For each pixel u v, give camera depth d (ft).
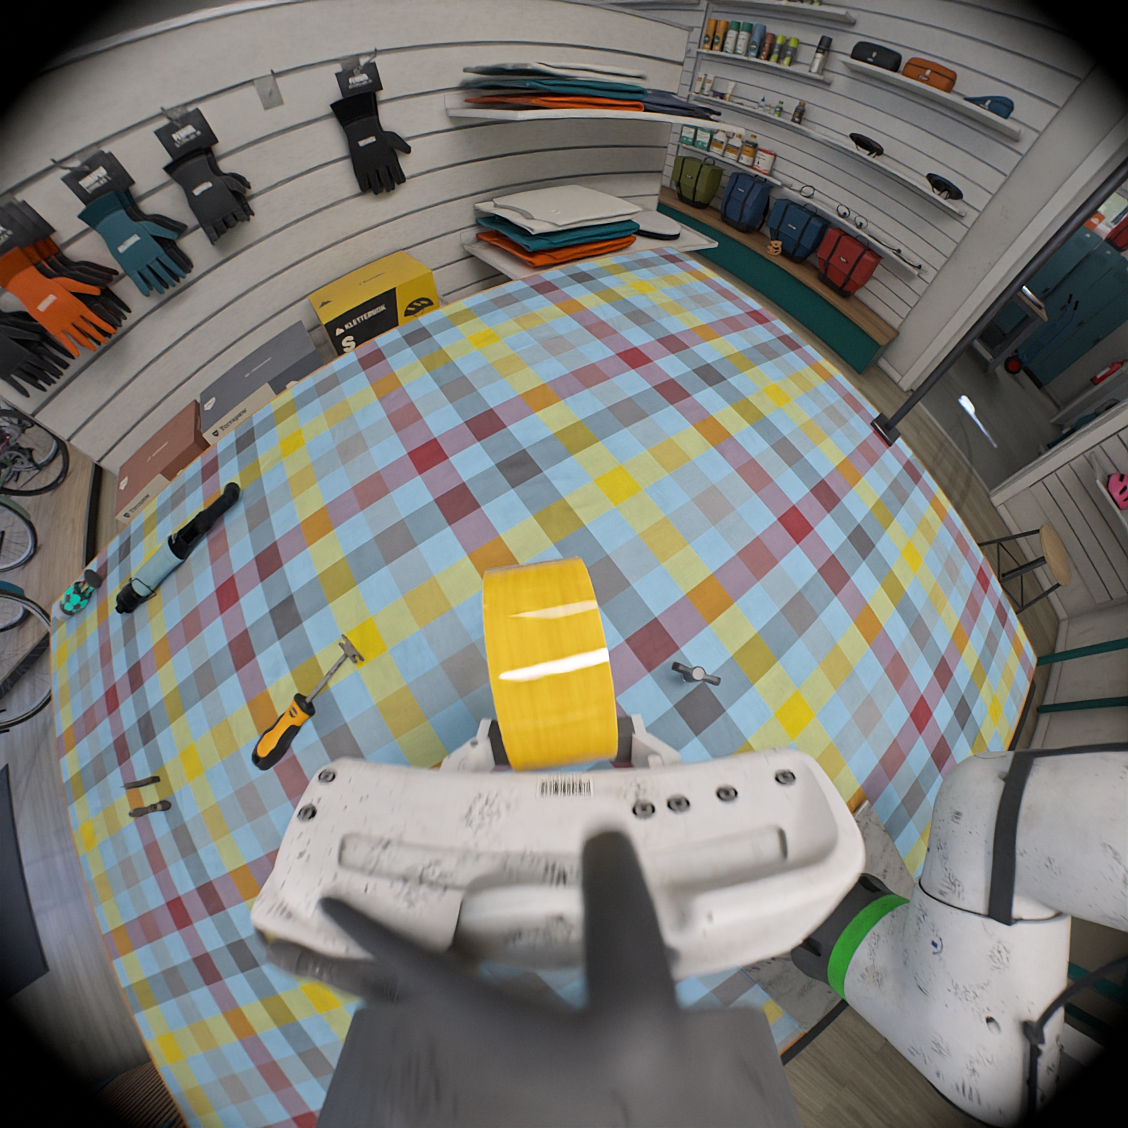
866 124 2.815
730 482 1.627
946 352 4.751
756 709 1.283
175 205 0.993
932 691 1.303
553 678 0.471
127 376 1.484
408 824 0.338
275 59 0.719
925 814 1.076
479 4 0.920
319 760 1.121
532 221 2.197
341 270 2.290
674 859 0.304
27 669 2.657
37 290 0.593
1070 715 2.841
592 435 1.673
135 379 1.555
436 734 1.205
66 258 0.698
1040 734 3.184
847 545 1.555
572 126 2.112
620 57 1.565
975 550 1.623
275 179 1.311
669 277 2.271
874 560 1.537
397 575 1.401
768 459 1.694
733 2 2.280
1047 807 0.350
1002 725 1.215
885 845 1.015
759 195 5.039
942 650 1.380
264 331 2.220
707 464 1.654
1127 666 2.269
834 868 0.222
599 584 1.430
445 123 1.640
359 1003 0.720
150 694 1.084
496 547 1.462
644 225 2.936
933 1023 0.298
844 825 0.270
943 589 1.506
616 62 1.603
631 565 1.463
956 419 5.916
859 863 0.221
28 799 1.925
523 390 1.756
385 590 1.377
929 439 5.442
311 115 1.098
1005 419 6.518
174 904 0.725
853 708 1.282
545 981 0.854
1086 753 0.330
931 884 0.540
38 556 3.167
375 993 0.167
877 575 1.509
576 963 0.248
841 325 5.505
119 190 0.658
